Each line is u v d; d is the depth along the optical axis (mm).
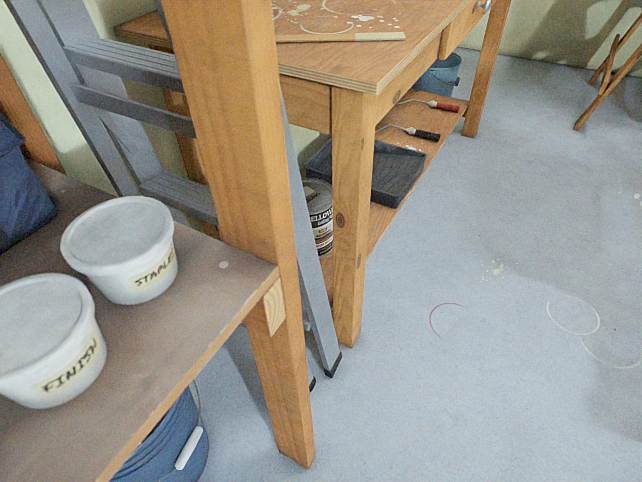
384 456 1068
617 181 1846
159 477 869
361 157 808
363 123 759
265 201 452
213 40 350
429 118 1957
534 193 1800
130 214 478
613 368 1223
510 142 2088
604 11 2462
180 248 544
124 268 424
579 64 2687
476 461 1055
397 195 1457
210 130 424
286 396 797
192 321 463
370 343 1301
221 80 374
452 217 1704
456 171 1926
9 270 523
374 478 1033
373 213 1491
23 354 353
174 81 568
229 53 350
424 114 1985
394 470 1044
